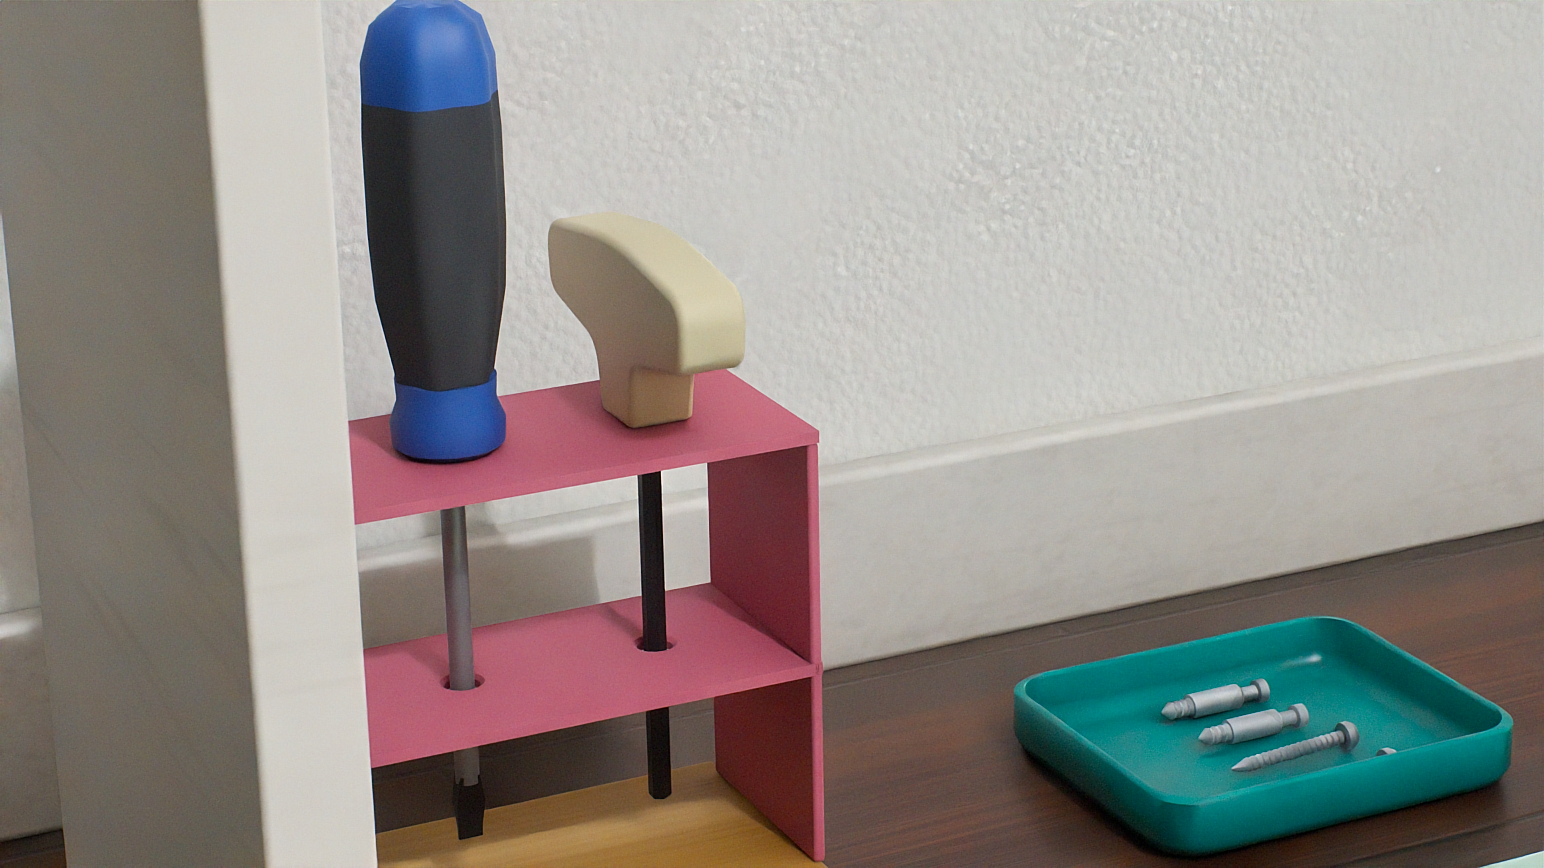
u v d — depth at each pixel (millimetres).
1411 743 889
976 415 958
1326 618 934
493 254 740
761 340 920
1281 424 992
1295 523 1006
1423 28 987
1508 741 864
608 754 899
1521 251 1028
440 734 756
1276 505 1000
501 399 798
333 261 429
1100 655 957
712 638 807
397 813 866
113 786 537
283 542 438
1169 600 995
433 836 826
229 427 431
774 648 800
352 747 451
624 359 770
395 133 727
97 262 487
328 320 431
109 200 473
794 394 930
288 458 435
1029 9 926
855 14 903
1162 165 961
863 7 903
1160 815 828
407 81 721
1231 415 983
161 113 438
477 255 738
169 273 448
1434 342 1024
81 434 516
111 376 490
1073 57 937
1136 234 964
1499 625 972
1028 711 883
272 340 429
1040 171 943
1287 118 975
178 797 494
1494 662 947
